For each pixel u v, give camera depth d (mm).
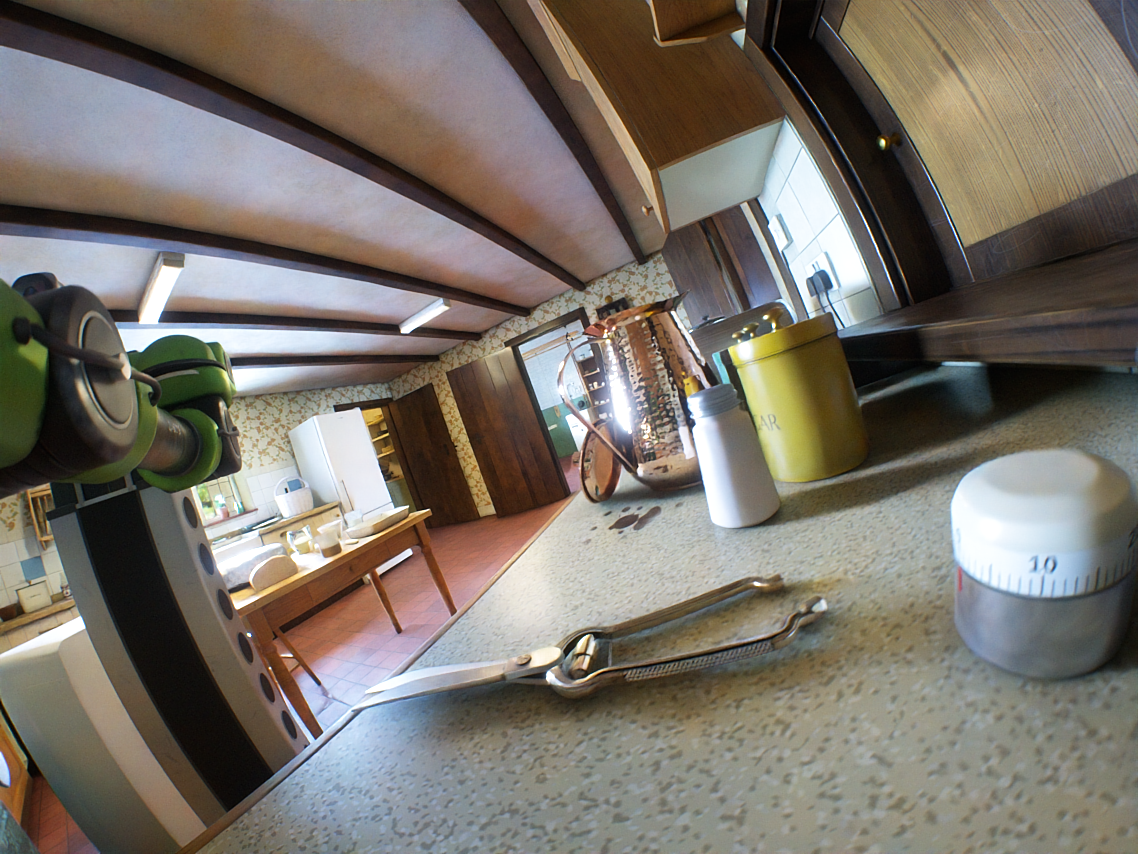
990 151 221
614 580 255
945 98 243
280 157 1060
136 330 1508
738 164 693
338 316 2603
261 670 543
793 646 126
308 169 1182
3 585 1125
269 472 3367
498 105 1226
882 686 84
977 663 67
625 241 3121
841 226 535
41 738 421
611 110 718
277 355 2786
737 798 74
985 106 196
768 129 567
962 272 354
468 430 4503
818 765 72
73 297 109
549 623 226
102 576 385
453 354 4793
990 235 278
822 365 256
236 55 629
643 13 585
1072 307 77
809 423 265
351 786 116
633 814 82
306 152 1097
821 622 130
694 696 124
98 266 990
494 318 4183
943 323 180
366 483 3706
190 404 401
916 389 353
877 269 466
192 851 71
